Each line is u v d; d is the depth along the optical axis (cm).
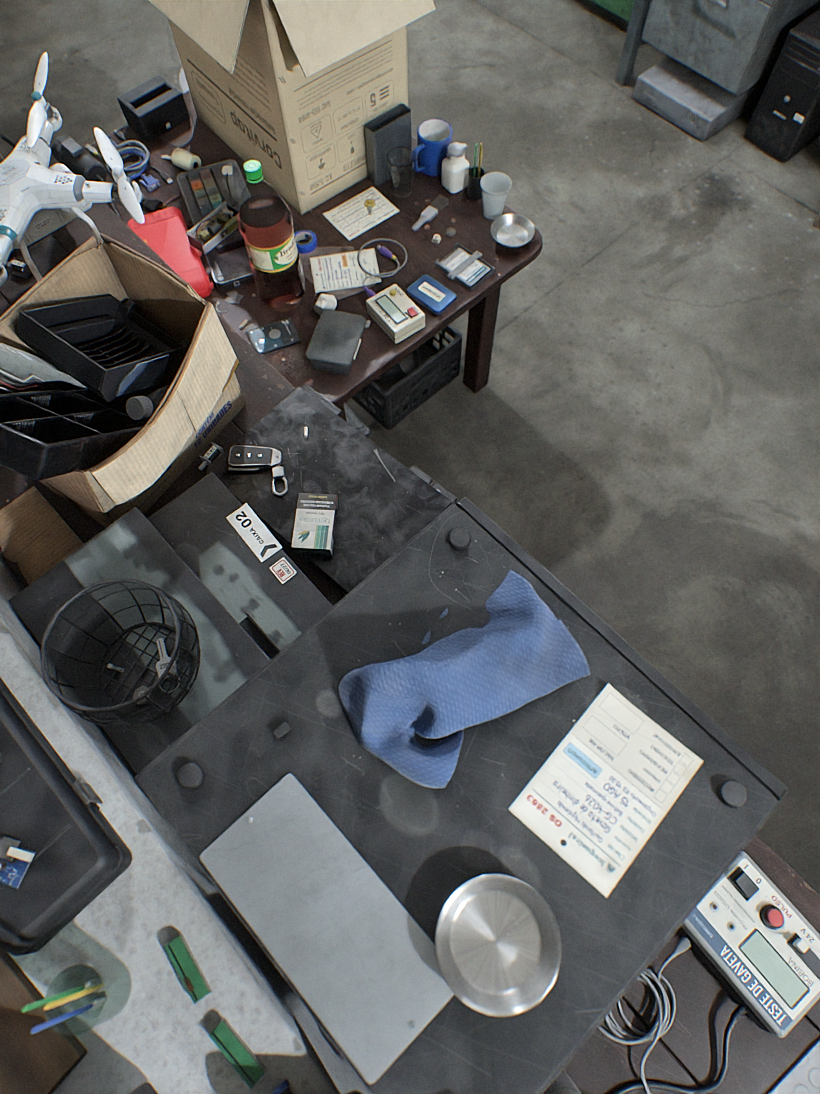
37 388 98.2
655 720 66.4
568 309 227.4
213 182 171.0
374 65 153.1
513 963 58.6
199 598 90.5
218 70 158.4
